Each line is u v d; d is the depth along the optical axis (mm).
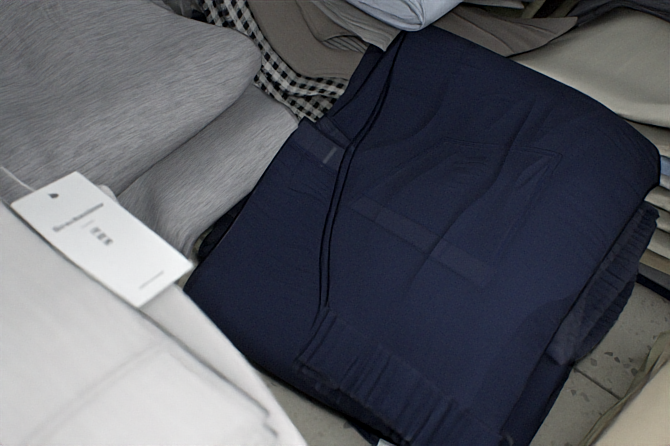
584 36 610
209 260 419
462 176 369
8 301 218
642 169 361
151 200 428
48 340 206
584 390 461
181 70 429
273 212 422
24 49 438
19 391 190
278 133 428
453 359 309
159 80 422
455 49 441
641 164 364
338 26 558
